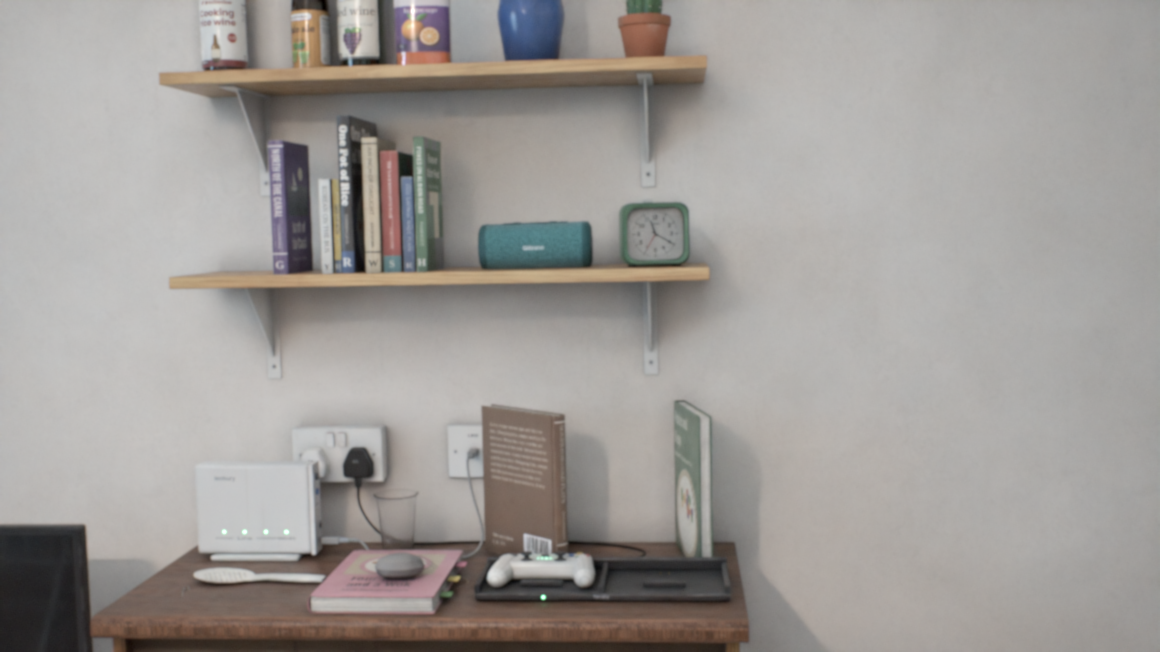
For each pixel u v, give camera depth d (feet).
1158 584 6.501
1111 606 6.531
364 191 6.039
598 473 6.689
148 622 5.519
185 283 6.105
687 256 6.076
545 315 6.636
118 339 6.840
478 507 6.760
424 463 6.763
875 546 6.603
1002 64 6.330
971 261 6.430
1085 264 6.385
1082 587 6.534
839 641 6.665
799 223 6.484
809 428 6.576
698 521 6.038
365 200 6.042
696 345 6.585
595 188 6.554
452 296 6.667
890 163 6.419
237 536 6.447
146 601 5.759
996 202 6.393
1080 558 6.521
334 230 6.111
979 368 6.476
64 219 6.804
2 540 6.130
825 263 6.492
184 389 6.835
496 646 5.605
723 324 6.563
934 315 6.470
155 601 5.756
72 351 6.868
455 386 6.710
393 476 6.783
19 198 6.814
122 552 6.949
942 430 6.520
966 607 6.593
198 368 6.818
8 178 6.809
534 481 6.217
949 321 6.467
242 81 5.993
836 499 6.598
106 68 6.709
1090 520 6.500
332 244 6.114
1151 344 6.394
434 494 6.774
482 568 6.192
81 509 6.946
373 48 6.328
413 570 5.715
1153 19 6.251
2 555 6.137
